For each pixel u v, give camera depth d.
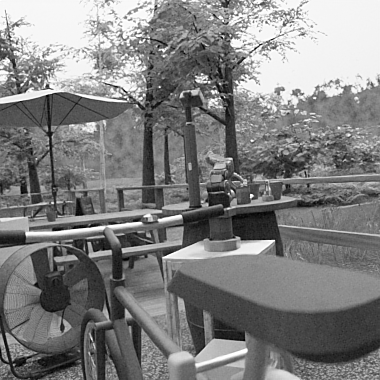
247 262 0.445
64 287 2.276
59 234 0.881
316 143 12.198
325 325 0.261
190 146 1.761
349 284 0.322
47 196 28.015
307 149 13.336
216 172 1.786
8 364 2.271
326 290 0.312
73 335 2.322
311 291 0.314
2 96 18.862
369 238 2.230
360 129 11.557
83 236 0.905
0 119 5.332
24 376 2.085
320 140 13.271
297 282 0.345
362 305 0.271
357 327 0.260
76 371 2.222
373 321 0.266
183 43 7.836
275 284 0.345
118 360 0.929
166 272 1.685
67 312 2.431
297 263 0.418
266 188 2.268
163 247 3.787
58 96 5.240
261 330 0.285
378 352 2.118
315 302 0.286
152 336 0.672
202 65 9.328
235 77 13.311
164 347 0.628
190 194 1.776
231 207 1.765
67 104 5.462
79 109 5.635
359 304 0.270
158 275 4.553
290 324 0.270
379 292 0.291
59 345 2.253
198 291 0.379
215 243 1.724
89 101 5.208
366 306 0.271
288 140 12.356
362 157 22.759
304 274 0.370
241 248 1.760
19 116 5.456
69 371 2.224
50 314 2.335
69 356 2.345
